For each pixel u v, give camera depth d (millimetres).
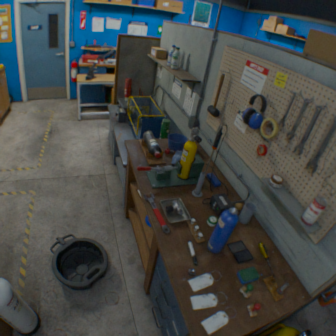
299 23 3218
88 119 3964
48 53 3975
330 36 845
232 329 767
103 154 3141
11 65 3780
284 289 862
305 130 918
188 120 2144
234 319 803
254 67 1187
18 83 4046
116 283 1699
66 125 3677
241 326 779
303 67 902
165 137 2219
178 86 2300
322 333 1444
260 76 1153
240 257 1054
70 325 1353
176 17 4235
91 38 4022
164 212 1228
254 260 1060
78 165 2856
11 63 3757
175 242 1097
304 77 883
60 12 3573
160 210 1261
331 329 1468
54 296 1501
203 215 1277
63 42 3948
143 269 1846
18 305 1029
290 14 3515
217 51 1564
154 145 1618
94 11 3713
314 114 821
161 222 1178
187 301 854
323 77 812
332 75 768
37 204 2211
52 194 2368
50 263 1720
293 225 1039
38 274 1614
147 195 1344
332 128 747
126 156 2097
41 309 1394
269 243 1161
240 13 4501
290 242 1056
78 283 1491
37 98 4450
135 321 1471
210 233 1175
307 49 979
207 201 1378
